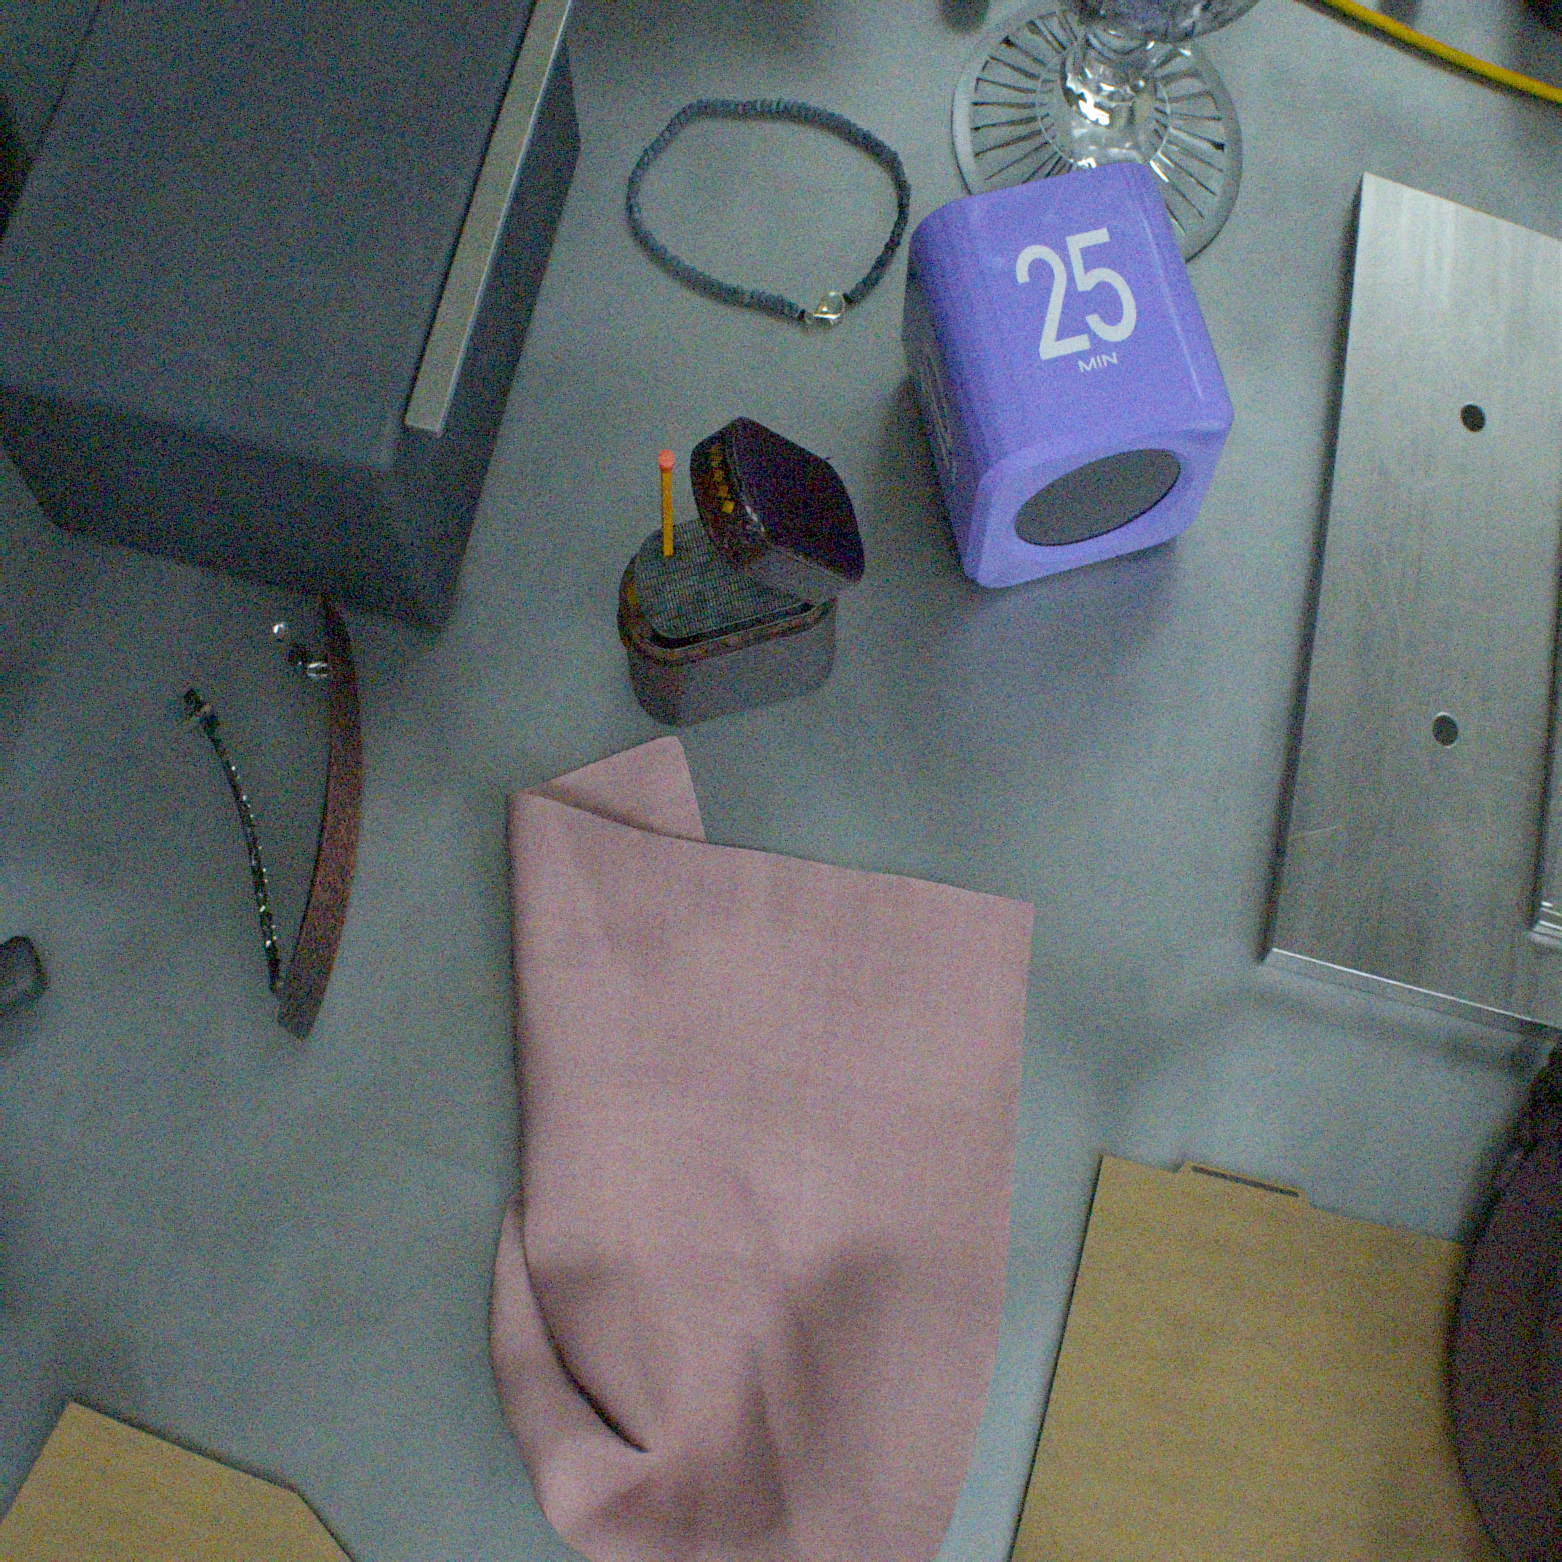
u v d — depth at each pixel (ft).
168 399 1.308
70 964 1.457
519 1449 1.282
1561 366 1.539
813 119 1.643
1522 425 1.524
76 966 1.456
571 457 1.561
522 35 1.388
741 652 1.403
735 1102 1.382
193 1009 1.446
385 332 1.317
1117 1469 1.339
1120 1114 1.416
